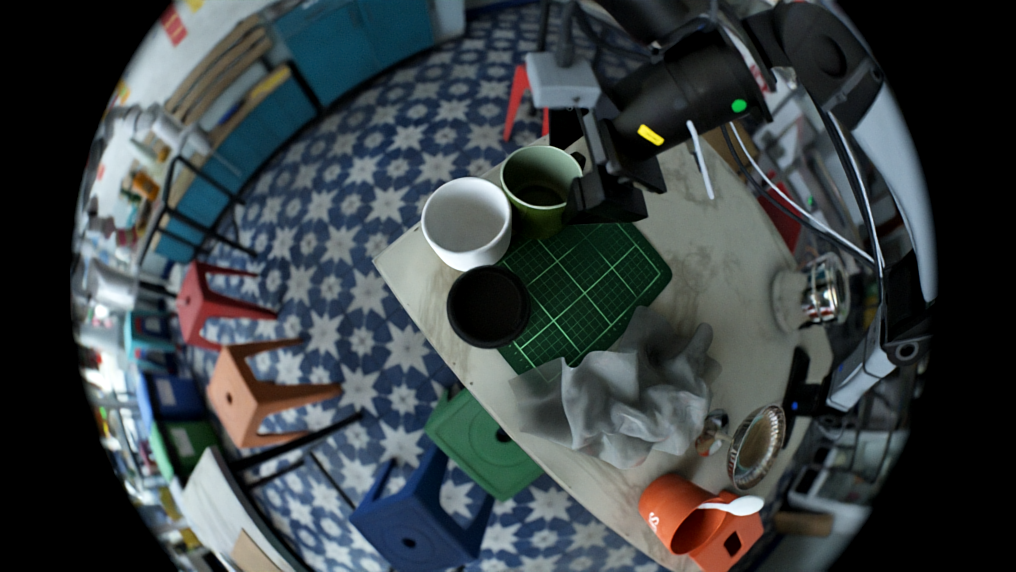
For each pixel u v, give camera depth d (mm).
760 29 54
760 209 346
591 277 309
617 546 774
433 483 580
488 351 291
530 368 284
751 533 147
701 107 104
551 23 1606
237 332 989
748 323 297
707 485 240
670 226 329
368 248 1099
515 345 290
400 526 459
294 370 963
